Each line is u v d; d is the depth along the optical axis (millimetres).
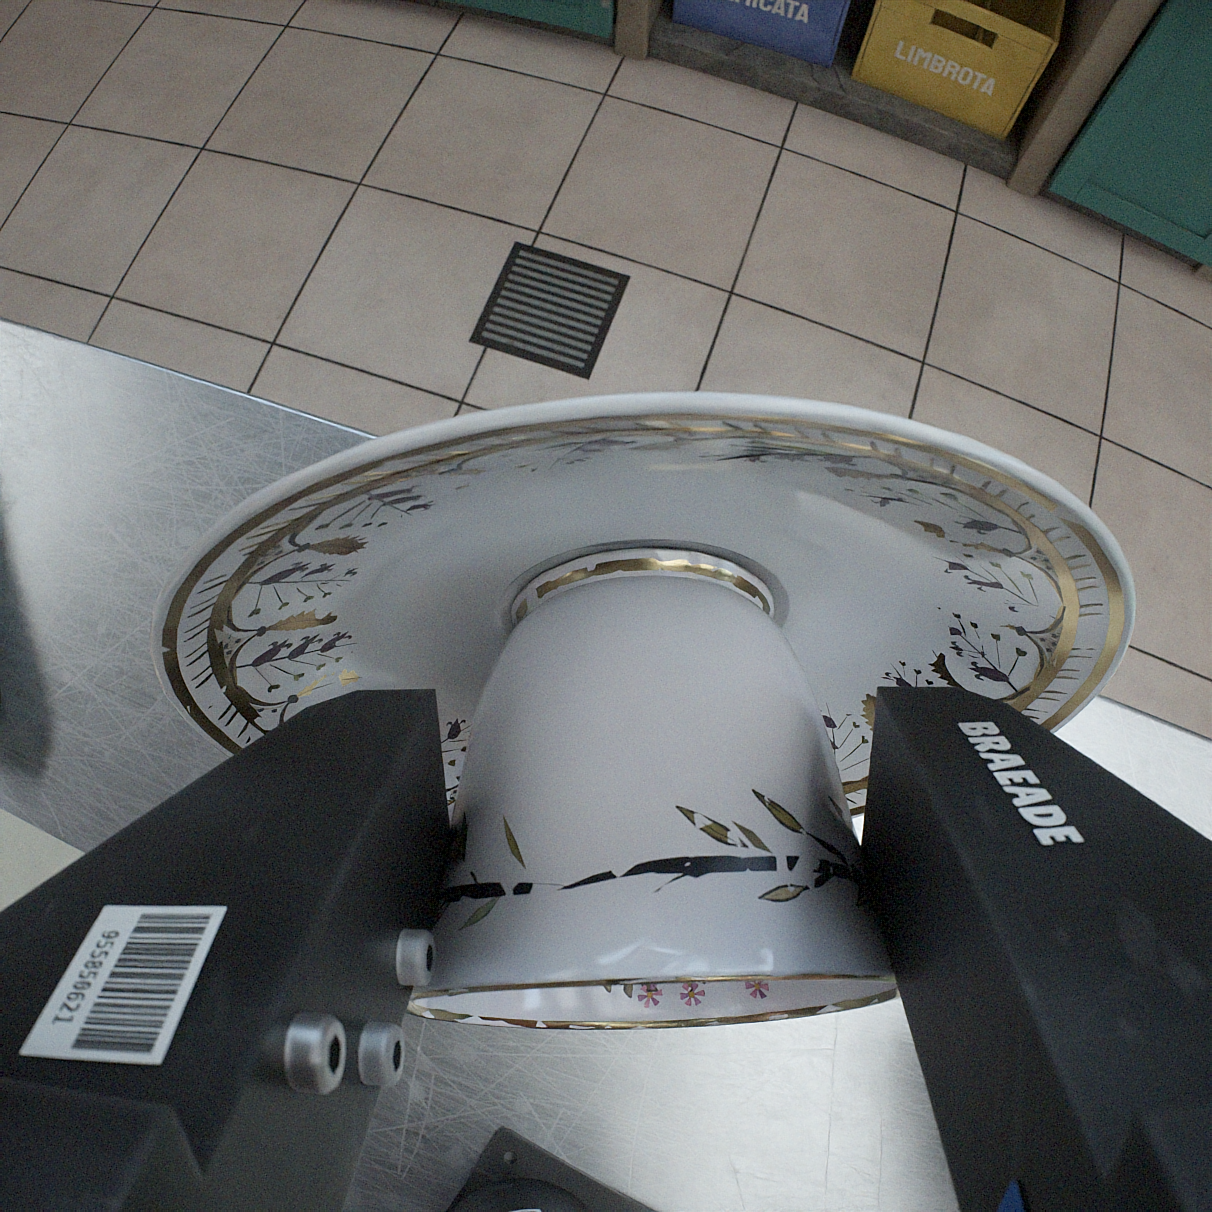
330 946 75
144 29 1611
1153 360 1469
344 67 1578
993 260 1503
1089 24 1203
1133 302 1495
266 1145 59
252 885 78
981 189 1538
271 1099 60
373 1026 83
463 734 176
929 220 1517
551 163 1526
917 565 128
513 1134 369
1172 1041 55
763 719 114
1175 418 1444
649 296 1467
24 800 400
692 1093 378
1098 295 1495
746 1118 375
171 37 1604
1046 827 81
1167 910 68
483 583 136
